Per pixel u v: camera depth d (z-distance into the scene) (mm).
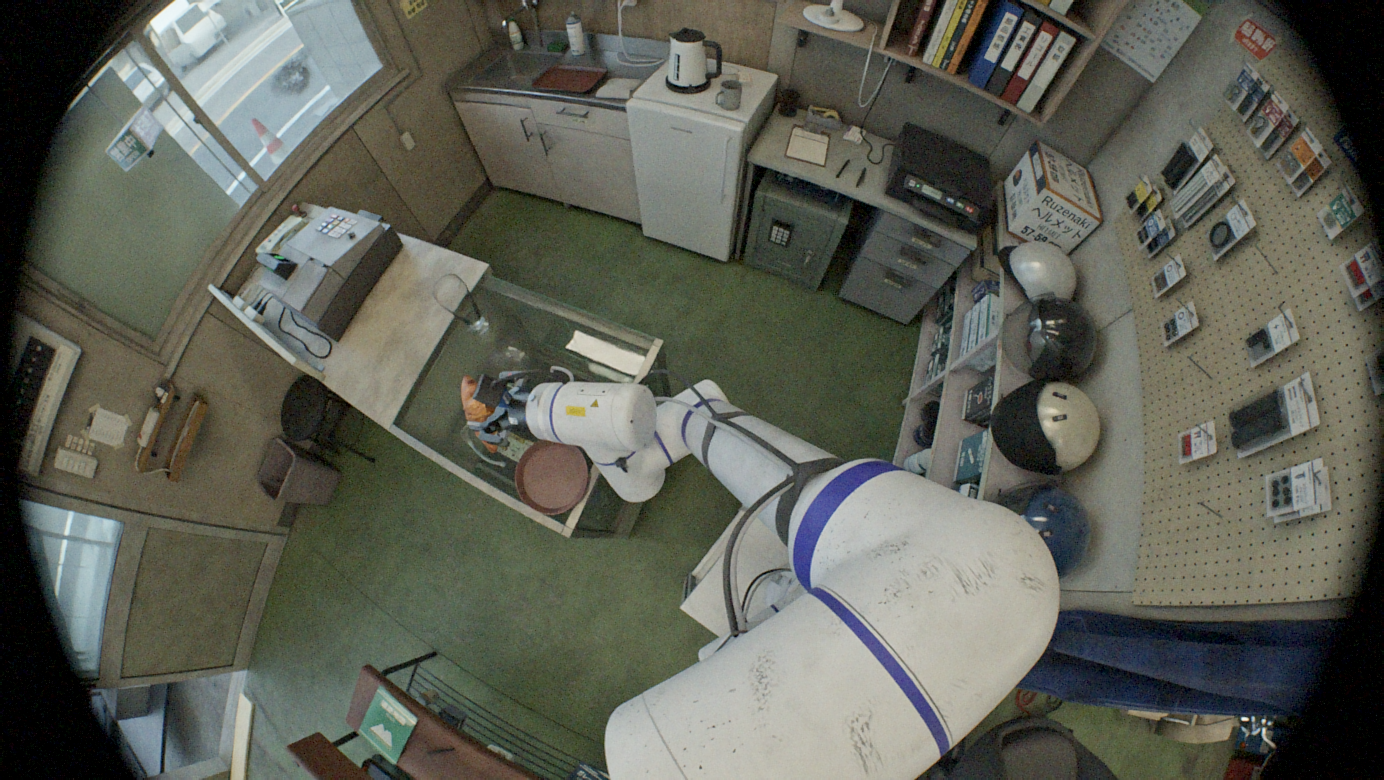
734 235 1988
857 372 1927
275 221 1098
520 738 1298
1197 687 293
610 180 1889
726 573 313
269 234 1093
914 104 1367
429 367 952
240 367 1128
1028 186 1178
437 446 1082
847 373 1924
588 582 1570
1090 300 1057
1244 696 205
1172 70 634
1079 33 723
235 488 1181
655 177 1710
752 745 148
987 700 148
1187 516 494
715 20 1362
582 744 1309
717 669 195
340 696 1258
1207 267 557
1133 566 604
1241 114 391
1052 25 708
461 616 1480
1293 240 305
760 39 1381
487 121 1742
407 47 1281
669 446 701
